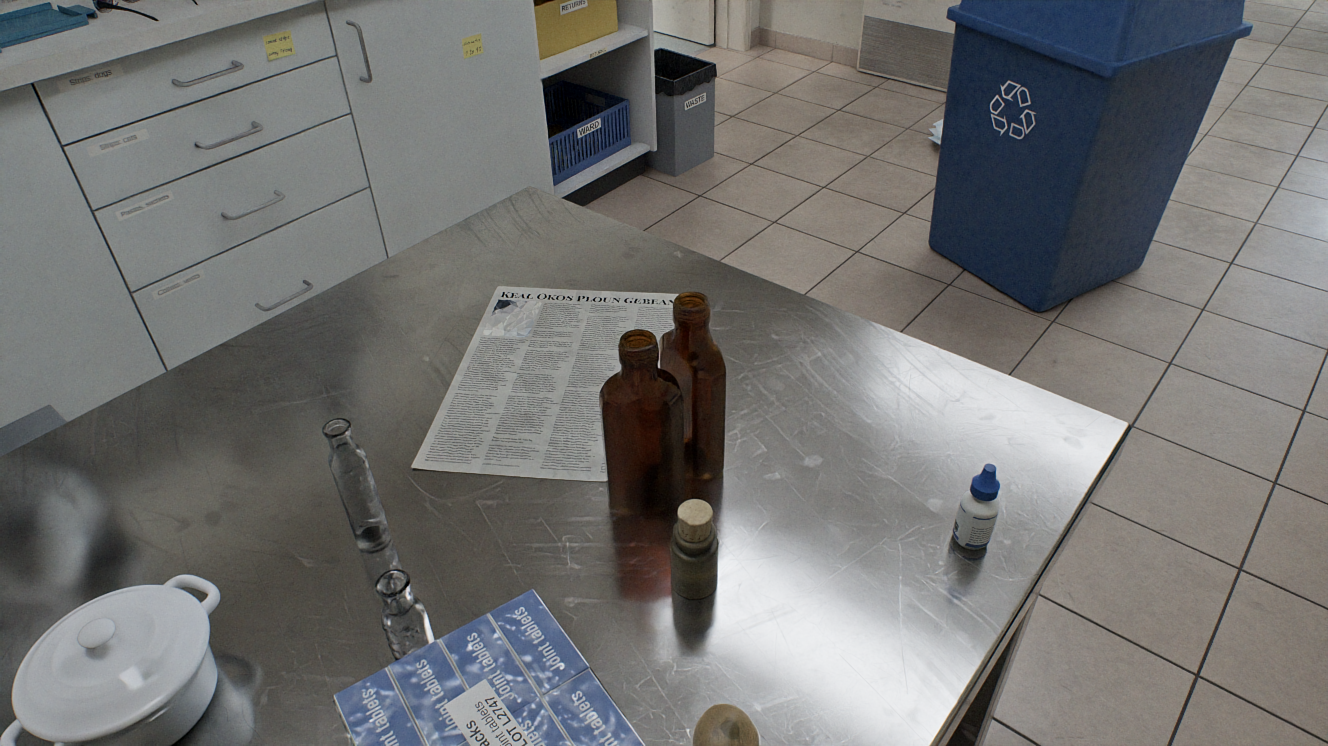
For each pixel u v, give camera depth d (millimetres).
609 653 612
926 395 816
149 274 1891
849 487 729
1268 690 1570
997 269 2517
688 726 570
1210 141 3287
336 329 915
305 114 2027
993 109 2325
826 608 637
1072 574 1773
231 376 858
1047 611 1707
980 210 2492
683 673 599
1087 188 2217
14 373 1759
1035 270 2399
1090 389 2211
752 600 644
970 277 2612
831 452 761
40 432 1049
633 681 595
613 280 976
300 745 565
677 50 4146
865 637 618
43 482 751
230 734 571
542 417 802
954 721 580
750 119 3521
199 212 1923
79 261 1773
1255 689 1572
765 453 762
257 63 1898
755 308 929
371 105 2150
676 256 1012
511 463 757
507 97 2472
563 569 669
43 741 570
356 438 786
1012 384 826
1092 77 2045
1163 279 2584
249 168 1973
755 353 870
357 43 2060
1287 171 3095
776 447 767
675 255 1014
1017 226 2398
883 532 691
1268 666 1606
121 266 1840
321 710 583
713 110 3152
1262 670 1600
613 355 871
